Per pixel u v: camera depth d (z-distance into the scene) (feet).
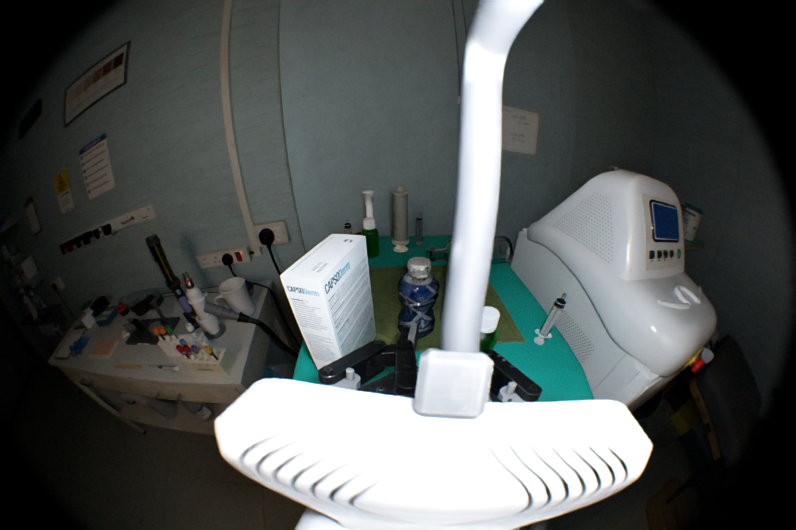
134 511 1.183
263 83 1.721
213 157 2.079
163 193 2.141
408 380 0.415
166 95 1.456
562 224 1.215
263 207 2.545
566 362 0.841
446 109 1.788
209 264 2.697
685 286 0.724
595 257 0.983
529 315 1.120
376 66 1.483
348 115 1.734
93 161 1.515
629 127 2.273
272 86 1.765
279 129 2.072
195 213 2.395
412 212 2.363
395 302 1.261
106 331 2.048
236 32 1.224
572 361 0.841
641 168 2.758
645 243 0.761
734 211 1.126
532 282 1.608
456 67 1.530
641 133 2.319
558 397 0.773
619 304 0.816
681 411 1.672
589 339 1.053
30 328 2.728
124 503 1.210
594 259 0.984
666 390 2.248
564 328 1.273
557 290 1.337
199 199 2.313
